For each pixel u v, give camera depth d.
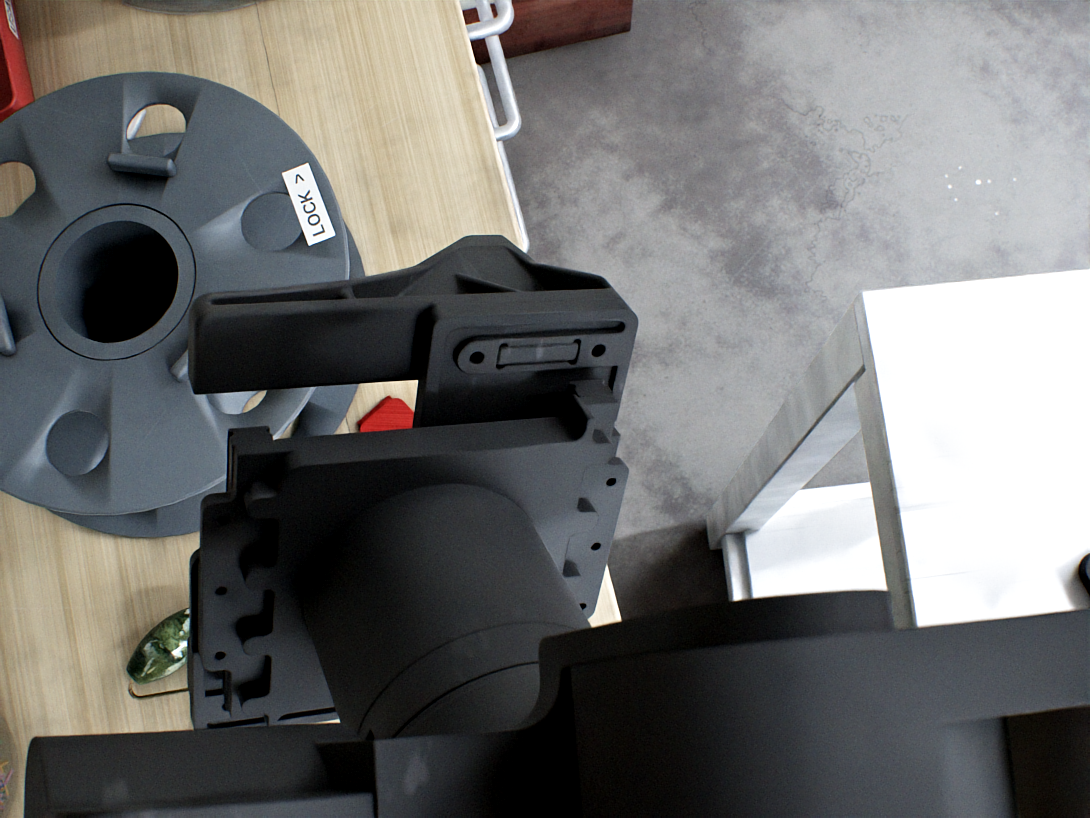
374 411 0.577
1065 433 0.643
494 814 0.186
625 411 1.440
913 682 0.149
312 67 0.623
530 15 1.465
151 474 0.508
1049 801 0.167
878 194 1.495
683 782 0.151
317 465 0.264
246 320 0.266
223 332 0.266
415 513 0.271
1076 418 0.645
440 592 0.252
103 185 0.539
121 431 0.512
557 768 0.192
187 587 0.563
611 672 0.161
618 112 1.530
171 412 0.514
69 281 0.545
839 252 1.479
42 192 0.539
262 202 0.603
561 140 1.523
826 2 1.560
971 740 0.150
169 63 0.626
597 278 0.306
